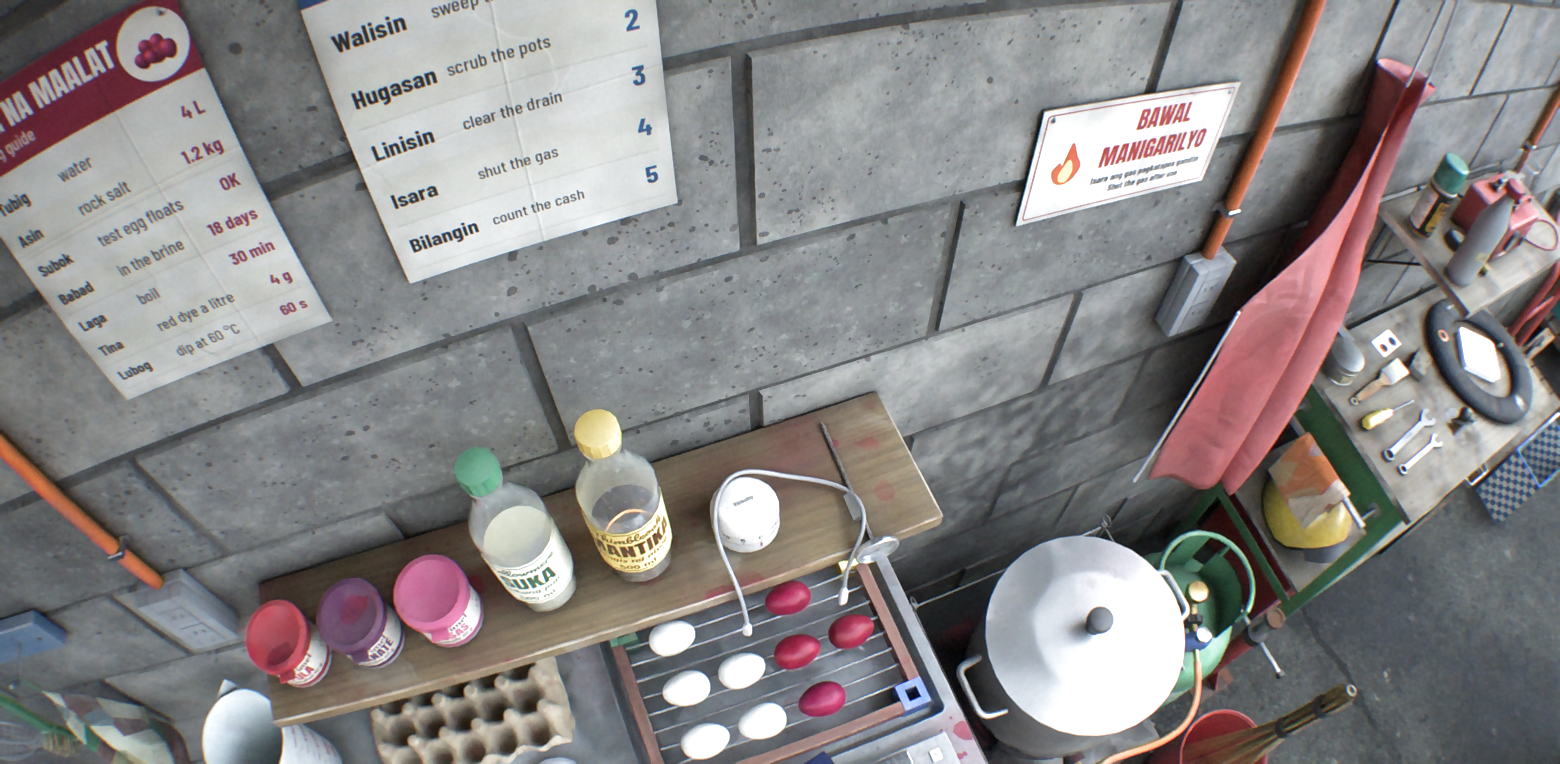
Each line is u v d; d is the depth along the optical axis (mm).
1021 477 1341
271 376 589
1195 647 1398
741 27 528
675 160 599
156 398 546
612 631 781
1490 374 1374
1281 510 1657
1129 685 1077
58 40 311
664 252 667
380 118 466
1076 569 1182
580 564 819
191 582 724
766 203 667
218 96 398
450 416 716
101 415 527
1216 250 964
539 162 546
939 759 997
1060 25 621
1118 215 863
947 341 929
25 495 543
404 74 451
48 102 330
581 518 849
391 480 751
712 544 835
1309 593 1539
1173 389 1319
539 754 1013
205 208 448
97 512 600
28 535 571
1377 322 1474
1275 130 854
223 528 700
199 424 589
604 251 641
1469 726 1673
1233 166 871
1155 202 869
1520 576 1928
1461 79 916
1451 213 1113
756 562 825
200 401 572
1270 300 980
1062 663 1096
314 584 789
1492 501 2053
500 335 665
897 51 590
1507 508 1988
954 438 1128
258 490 682
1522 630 1820
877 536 842
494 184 545
